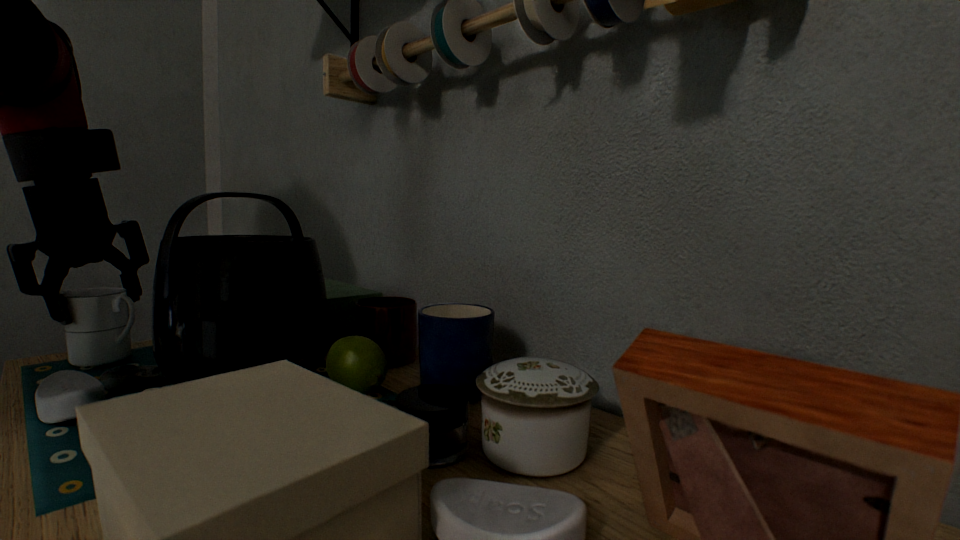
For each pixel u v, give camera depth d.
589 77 0.470
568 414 0.339
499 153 0.566
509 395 0.338
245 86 1.149
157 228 1.243
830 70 0.328
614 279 0.471
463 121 0.605
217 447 0.210
